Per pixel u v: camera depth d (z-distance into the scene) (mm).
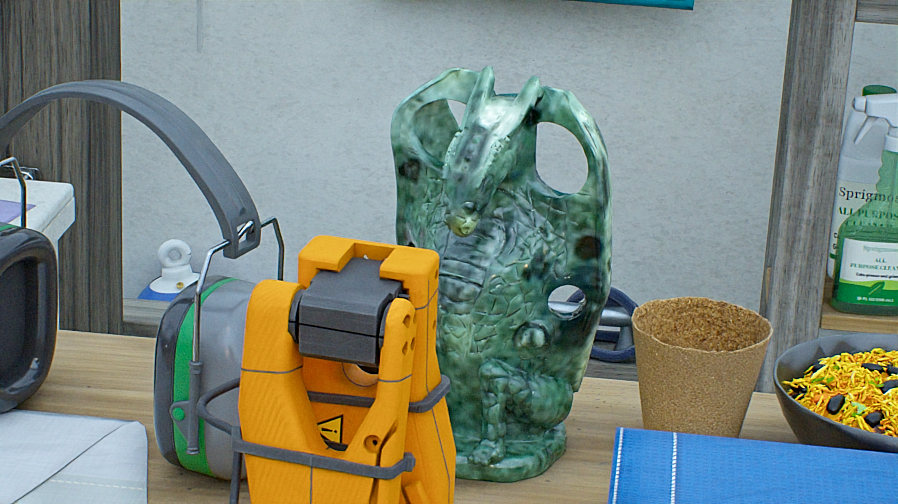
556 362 1229
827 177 2651
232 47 3364
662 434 1095
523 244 1203
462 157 1186
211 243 3481
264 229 3462
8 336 1273
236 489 801
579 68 3312
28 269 1272
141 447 1239
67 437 1244
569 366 1236
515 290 1203
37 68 2738
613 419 1310
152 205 3470
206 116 3408
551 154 3364
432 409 814
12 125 1216
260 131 3406
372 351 773
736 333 1262
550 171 3374
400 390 774
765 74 3282
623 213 3383
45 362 1289
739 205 3357
